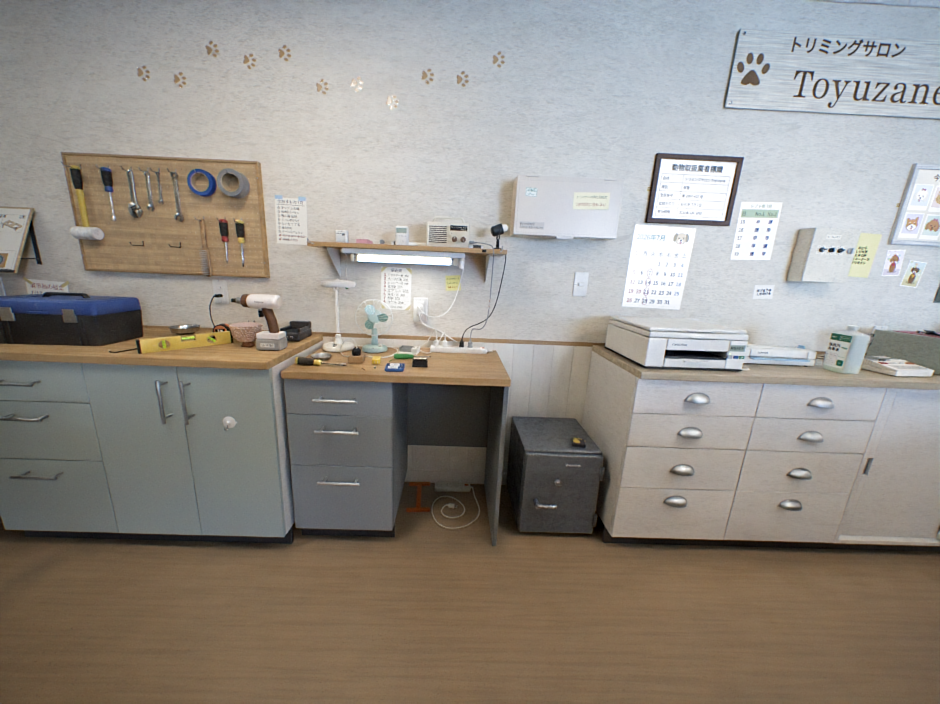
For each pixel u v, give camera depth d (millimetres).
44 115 1443
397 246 1388
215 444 1254
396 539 1461
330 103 1444
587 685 970
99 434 1240
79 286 1607
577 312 1659
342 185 1518
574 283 1621
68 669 956
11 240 1478
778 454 1343
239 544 1401
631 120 1470
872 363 1386
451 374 1276
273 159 1491
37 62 1399
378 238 1571
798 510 1372
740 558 1438
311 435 1304
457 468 1846
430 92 1438
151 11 1363
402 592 1224
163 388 1202
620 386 1395
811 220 1572
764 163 1515
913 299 1661
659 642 1093
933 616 1219
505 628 1116
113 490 1293
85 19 1367
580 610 1186
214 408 1221
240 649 1023
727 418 1305
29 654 988
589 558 1406
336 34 1387
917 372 1326
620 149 1496
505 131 1475
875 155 1512
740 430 1318
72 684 923
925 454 1375
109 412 1221
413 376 1238
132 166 1471
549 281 1624
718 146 1497
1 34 1376
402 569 1317
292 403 1273
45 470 1271
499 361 1490
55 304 1230
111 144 1471
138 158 1464
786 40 1396
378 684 952
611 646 1075
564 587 1271
